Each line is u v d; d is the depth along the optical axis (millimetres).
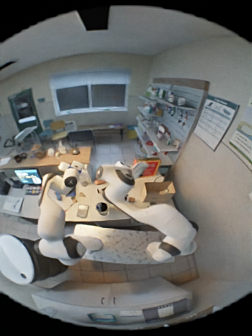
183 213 1563
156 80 1712
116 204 486
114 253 771
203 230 1063
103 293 454
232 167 768
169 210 372
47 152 1094
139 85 2344
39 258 547
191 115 1194
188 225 332
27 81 1520
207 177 1110
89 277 840
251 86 306
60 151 1046
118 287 621
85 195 1087
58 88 2015
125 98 2714
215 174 989
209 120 945
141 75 2095
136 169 621
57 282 638
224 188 861
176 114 1516
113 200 488
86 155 1078
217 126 861
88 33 426
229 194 792
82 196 1072
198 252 1012
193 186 1366
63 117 2793
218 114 800
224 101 664
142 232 945
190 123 1257
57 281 654
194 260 1007
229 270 386
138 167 614
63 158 1030
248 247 375
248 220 513
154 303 222
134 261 714
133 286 632
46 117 2646
